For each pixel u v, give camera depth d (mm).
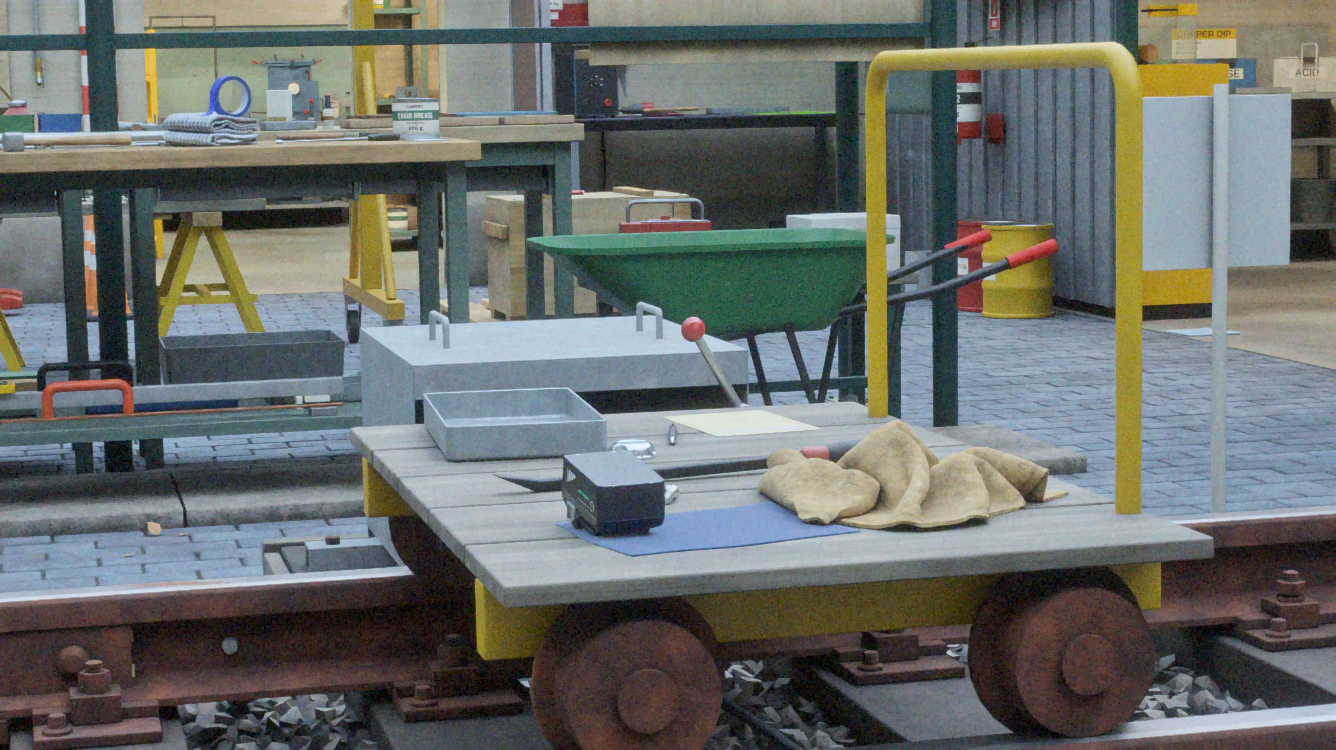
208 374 6391
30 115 6161
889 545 2480
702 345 3519
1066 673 2463
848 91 7443
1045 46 2777
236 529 5636
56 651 3270
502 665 3408
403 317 8409
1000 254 9986
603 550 2480
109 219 6151
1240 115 4367
